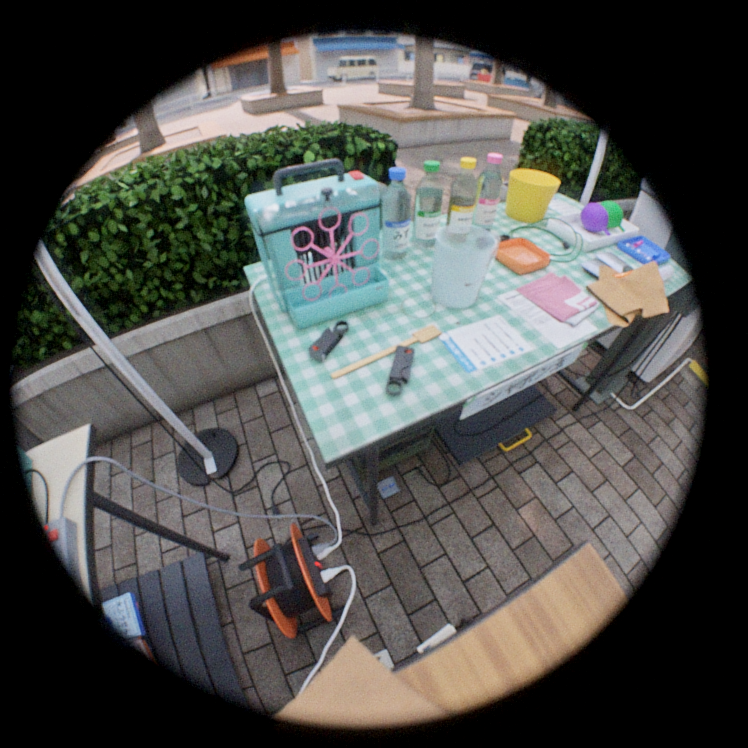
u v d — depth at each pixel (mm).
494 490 1067
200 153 903
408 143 3978
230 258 1026
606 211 778
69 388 1001
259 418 1307
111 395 1112
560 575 320
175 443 1244
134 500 1089
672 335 1084
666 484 1008
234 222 934
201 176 831
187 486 1123
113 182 762
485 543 958
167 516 1051
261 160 858
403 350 531
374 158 992
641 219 1028
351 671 275
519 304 627
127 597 729
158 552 969
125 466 1181
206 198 867
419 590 884
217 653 695
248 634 819
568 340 556
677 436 1134
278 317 635
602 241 762
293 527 808
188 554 970
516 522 992
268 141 882
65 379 957
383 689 262
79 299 867
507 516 1007
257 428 1276
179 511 1063
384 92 9338
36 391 921
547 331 573
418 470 1131
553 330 574
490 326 587
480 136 4292
